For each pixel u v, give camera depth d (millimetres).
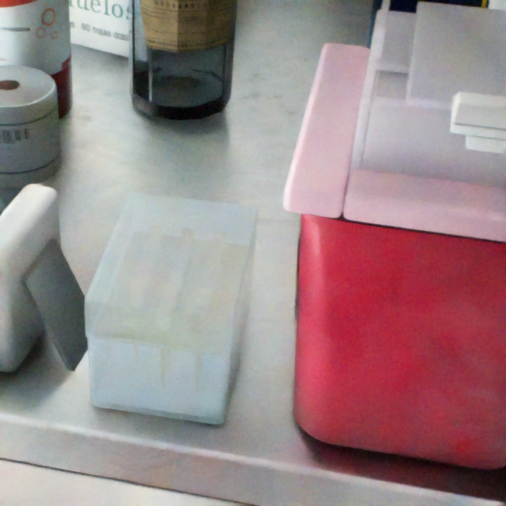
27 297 490
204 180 641
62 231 595
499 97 333
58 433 476
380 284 395
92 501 502
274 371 506
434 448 451
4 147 606
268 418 481
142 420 478
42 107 600
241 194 630
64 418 478
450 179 377
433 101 358
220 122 699
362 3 862
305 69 764
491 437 438
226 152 668
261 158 663
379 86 374
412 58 384
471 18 413
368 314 407
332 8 853
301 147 391
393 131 370
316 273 402
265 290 556
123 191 629
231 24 677
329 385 439
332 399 444
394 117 367
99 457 480
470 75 373
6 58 654
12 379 498
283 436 472
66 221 603
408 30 403
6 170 617
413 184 372
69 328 503
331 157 386
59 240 513
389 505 458
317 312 415
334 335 418
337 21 833
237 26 821
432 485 451
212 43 668
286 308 545
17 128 599
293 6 854
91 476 491
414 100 359
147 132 686
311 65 770
